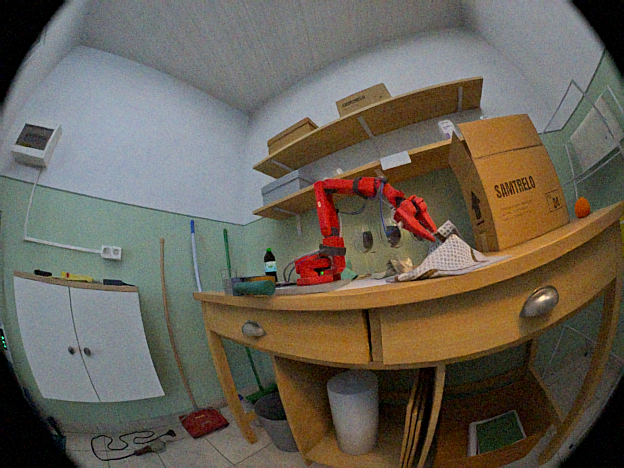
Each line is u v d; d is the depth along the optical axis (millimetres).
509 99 484
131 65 506
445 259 279
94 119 384
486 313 197
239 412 520
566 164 281
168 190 933
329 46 1036
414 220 348
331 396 447
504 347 168
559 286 108
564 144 267
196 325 892
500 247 301
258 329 434
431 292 240
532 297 144
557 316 95
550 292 115
